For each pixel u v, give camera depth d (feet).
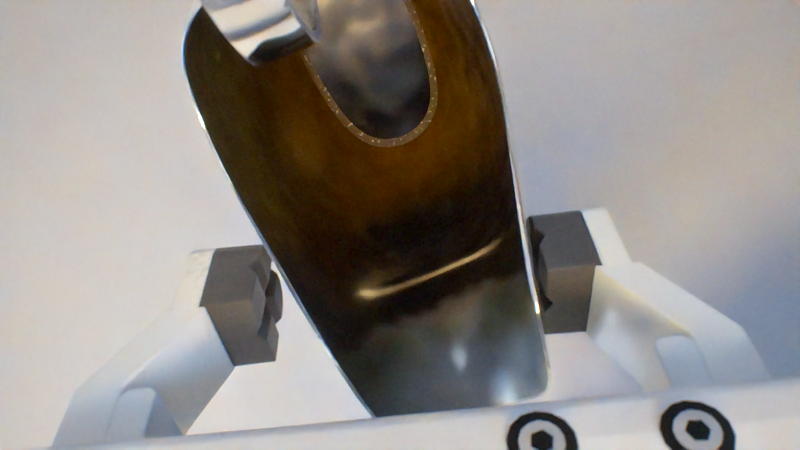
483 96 0.575
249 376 1.344
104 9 1.699
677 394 0.251
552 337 1.296
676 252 1.320
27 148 1.590
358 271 0.517
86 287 1.452
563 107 1.451
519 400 0.404
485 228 0.531
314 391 1.319
